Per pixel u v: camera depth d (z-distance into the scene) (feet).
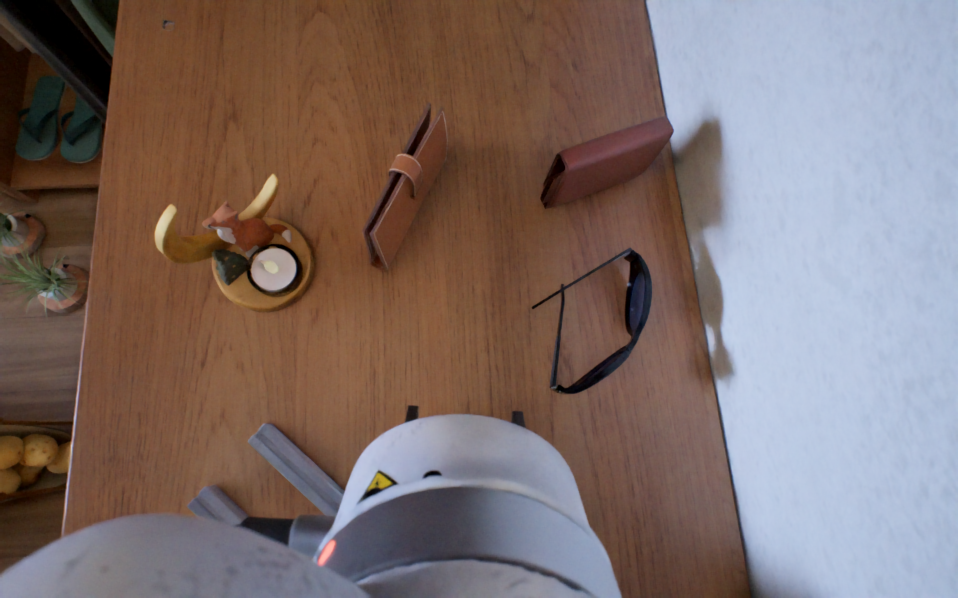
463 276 1.619
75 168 4.382
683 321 1.628
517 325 1.592
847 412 1.091
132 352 1.502
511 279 1.626
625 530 1.468
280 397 1.497
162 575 0.185
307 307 1.565
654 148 1.504
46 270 4.251
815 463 1.190
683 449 1.532
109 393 1.471
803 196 1.184
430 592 0.295
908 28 0.912
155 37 1.755
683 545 1.468
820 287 1.147
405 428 0.542
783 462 1.300
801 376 1.221
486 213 1.675
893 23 0.940
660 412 1.555
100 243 1.573
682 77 1.694
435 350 1.558
